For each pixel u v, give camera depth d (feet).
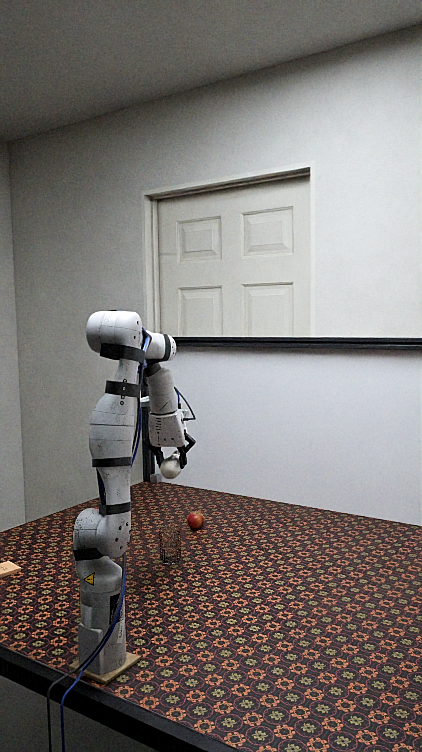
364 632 4.684
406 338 6.807
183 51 7.424
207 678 4.117
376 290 7.370
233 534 6.854
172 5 6.333
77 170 10.086
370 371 7.204
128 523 4.169
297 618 4.919
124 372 4.115
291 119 7.811
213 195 8.925
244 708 3.794
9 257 11.163
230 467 8.422
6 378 11.221
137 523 7.276
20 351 11.348
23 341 11.272
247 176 8.253
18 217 11.046
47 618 4.984
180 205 9.284
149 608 5.129
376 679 4.076
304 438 7.758
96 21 6.646
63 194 10.325
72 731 5.987
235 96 8.251
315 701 3.853
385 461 7.200
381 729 3.582
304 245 8.164
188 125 8.734
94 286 10.096
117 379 4.118
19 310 11.260
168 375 5.288
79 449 10.655
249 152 8.203
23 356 11.310
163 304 9.645
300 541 6.608
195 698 3.902
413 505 7.063
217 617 4.956
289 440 7.879
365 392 7.260
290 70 7.759
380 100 7.143
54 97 8.883
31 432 11.371
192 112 8.675
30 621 4.938
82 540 4.087
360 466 7.377
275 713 3.742
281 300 8.440
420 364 6.877
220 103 8.396
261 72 7.996
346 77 7.351
